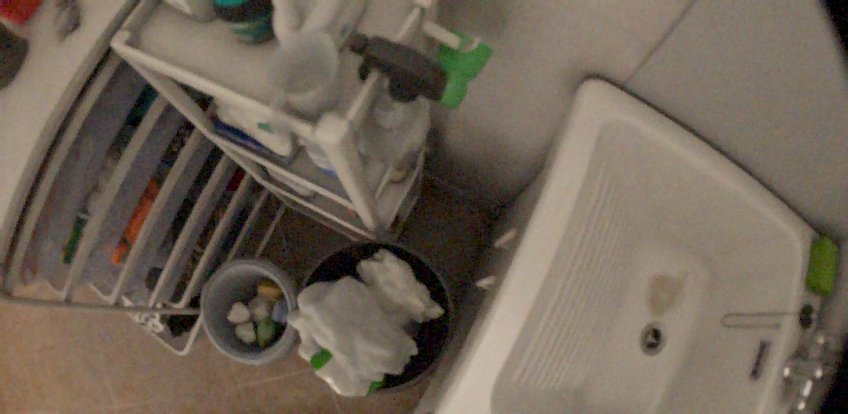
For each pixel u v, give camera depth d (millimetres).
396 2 457
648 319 730
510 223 1019
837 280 415
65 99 405
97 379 1264
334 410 1259
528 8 496
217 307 1093
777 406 404
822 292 413
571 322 566
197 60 445
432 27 462
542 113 722
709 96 434
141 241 734
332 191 734
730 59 357
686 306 731
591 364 681
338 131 385
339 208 1056
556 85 624
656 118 520
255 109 402
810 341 425
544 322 494
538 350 504
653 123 518
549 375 550
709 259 717
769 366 437
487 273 996
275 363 1298
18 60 405
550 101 674
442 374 865
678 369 687
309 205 1028
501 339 457
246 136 703
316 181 739
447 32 466
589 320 606
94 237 588
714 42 354
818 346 366
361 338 752
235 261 1077
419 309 791
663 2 359
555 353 540
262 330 1080
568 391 631
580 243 533
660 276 748
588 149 509
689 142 511
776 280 511
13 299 405
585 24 467
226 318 1127
